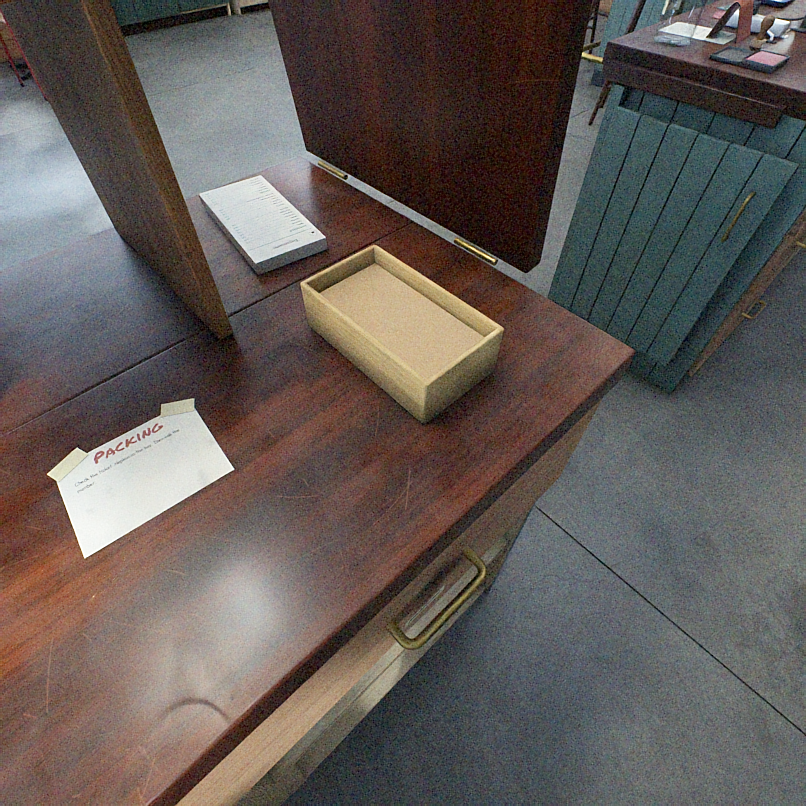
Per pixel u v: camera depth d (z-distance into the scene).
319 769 0.997
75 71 0.378
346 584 0.351
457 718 1.053
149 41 4.341
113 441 0.432
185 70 3.823
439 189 0.597
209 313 0.485
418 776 0.989
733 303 1.321
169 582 0.352
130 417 0.450
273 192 0.685
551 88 0.405
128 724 0.297
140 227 0.515
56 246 2.239
